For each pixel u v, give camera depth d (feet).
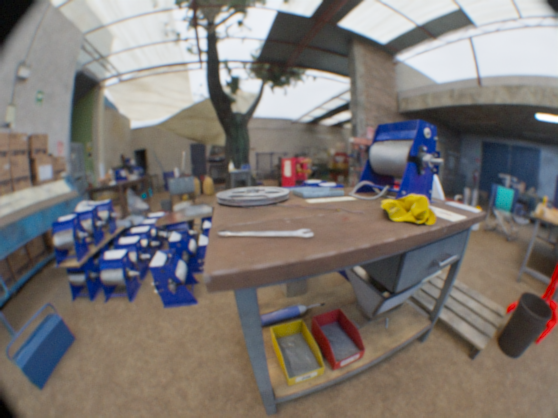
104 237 4.951
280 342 2.575
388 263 1.842
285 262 0.999
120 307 3.649
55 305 2.751
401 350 2.865
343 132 35.119
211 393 2.180
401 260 1.676
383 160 2.641
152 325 3.368
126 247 4.872
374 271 2.063
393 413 1.724
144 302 4.037
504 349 1.850
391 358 2.743
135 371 2.170
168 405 1.777
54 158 5.065
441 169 21.302
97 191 11.044
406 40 10.784
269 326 3.010
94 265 4.070
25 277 2.339
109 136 16.627
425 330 2.687
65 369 1.374
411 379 2.220
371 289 2.615
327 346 2.289
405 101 14.878
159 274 3.821
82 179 13.486
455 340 2.700
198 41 10.970
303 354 2.342
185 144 26.829
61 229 3.011
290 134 32.028
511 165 14.546
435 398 1.721
